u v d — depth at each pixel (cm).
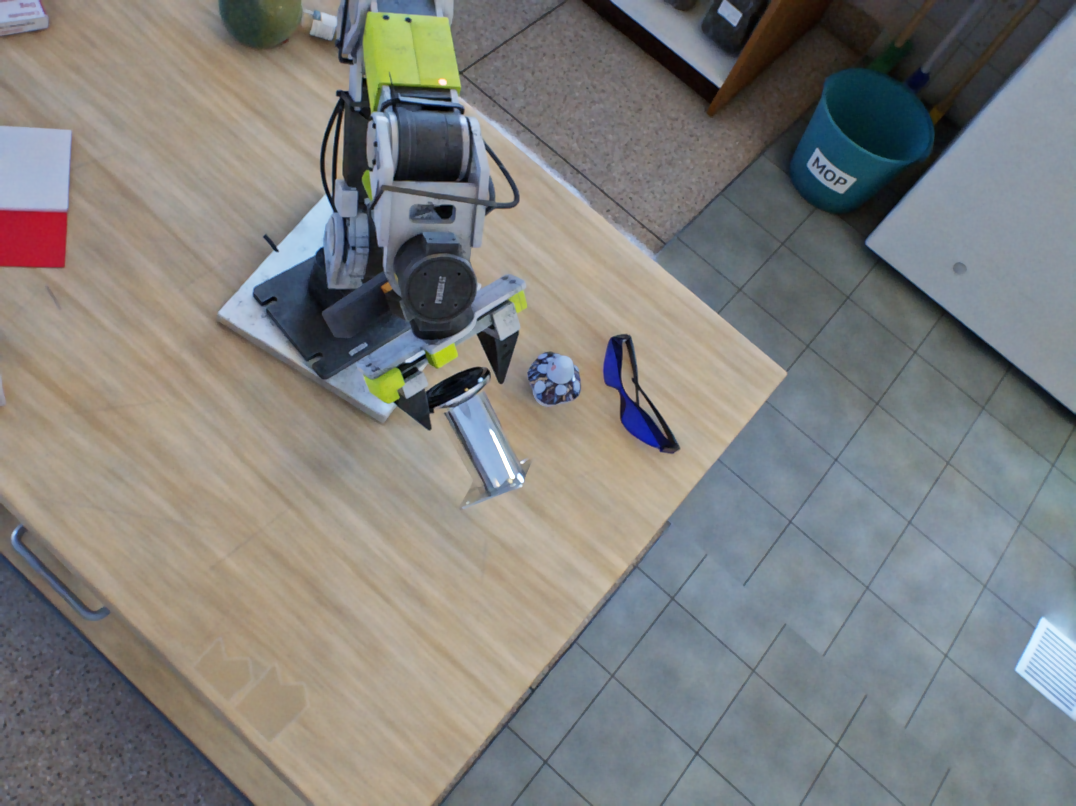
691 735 194.2
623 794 185.9
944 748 206.2
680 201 257.3
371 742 97.3
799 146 265.5
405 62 84.8
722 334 130.7
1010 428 249.8
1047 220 225.8
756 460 226.7
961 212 237.5
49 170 116.3
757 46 257.4
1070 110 208.8
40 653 172.6
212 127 125.4
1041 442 250.2
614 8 277.2
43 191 114.8
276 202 122.7
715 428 123.7
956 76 289.6
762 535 218.3
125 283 112.8
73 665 173.1
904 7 287.1
